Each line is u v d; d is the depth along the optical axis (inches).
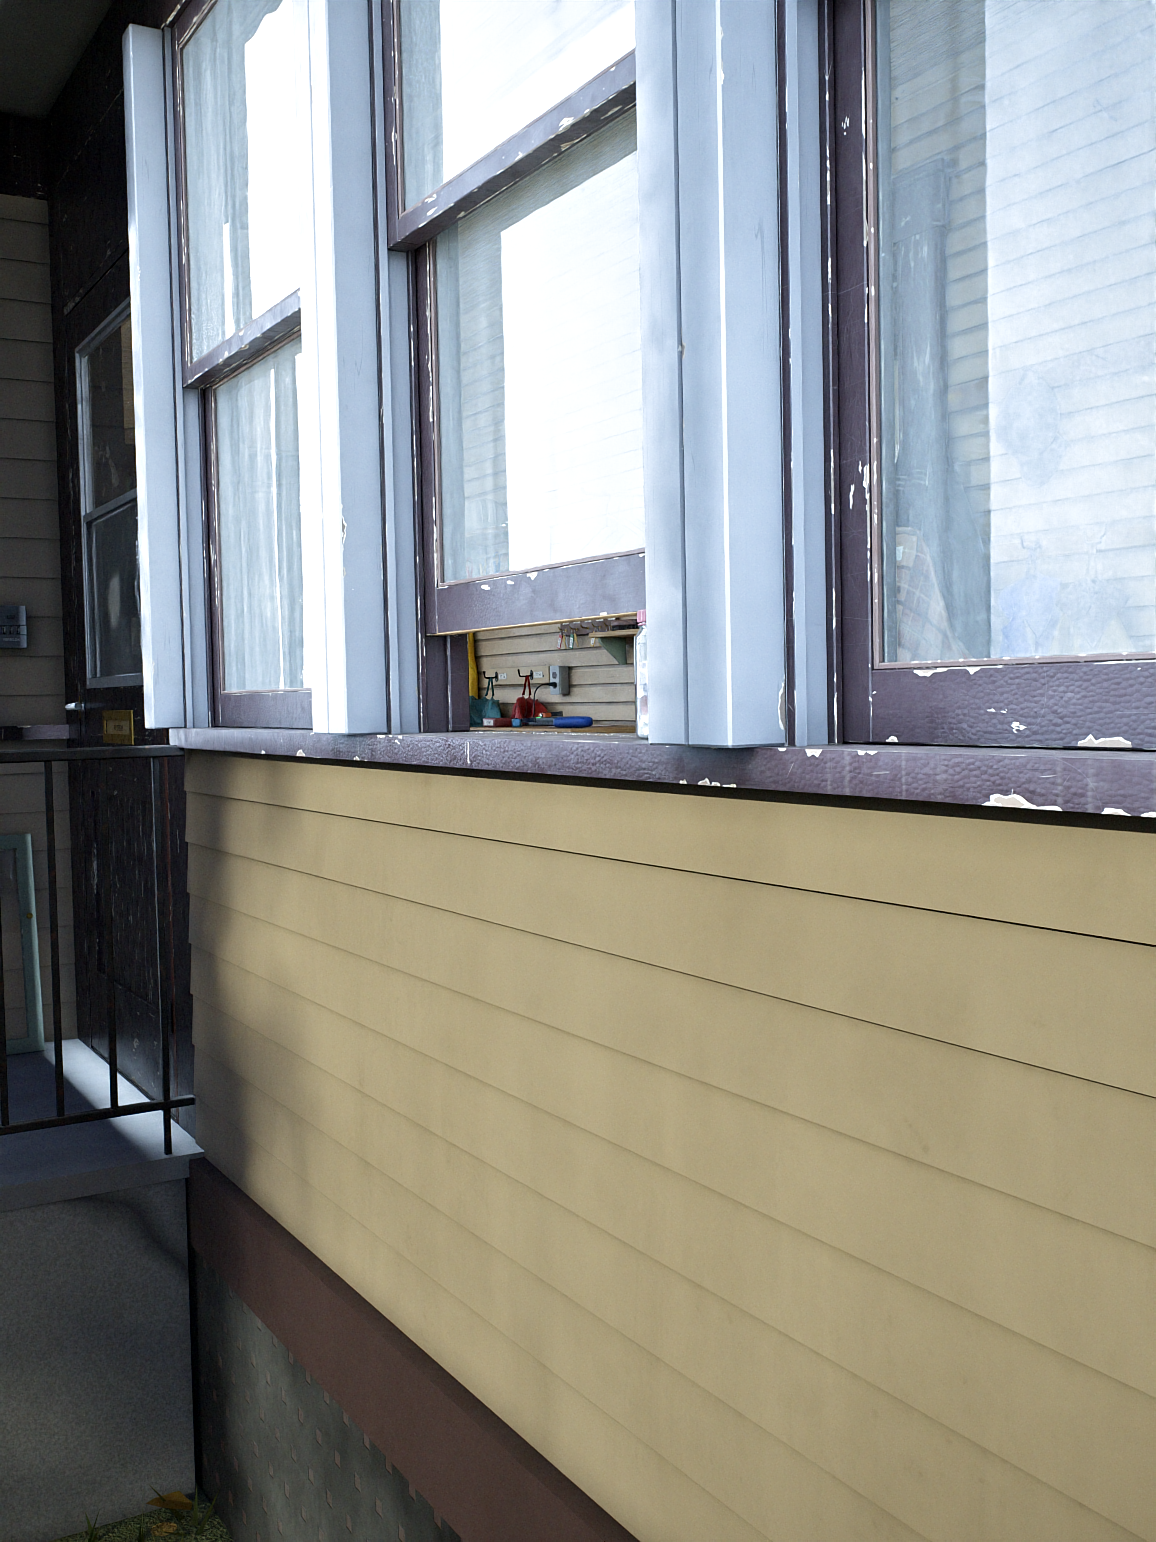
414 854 87.22
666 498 58.56
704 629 56.70
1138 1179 43.45
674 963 63.82
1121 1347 44.17
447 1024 84.15
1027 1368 47.58
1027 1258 47.33
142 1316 124.99
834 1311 55.65
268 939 110.78
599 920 69.19
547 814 73.14
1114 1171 44.19
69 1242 121.78
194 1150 127.50
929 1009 50.58
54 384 168.14
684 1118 63.86
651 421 59.26
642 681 68.19
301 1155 106.12
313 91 89.13
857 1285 54.58
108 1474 123.89
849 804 53.96
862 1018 53.47
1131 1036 43.45
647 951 65.65
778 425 56.37
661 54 57.64
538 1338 76.04
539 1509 73.65
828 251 56.90
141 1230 124.76
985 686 51.49
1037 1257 46.98
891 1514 53.56
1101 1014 44.39
